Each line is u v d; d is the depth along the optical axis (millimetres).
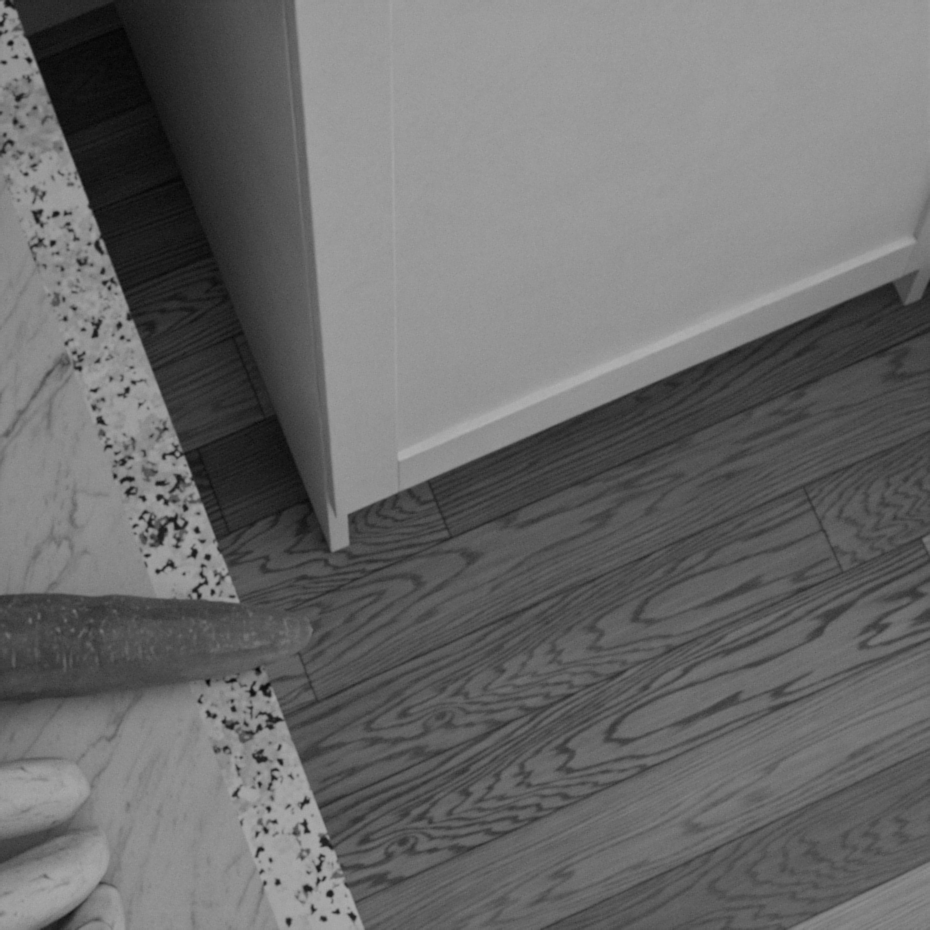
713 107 1427
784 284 1738
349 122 1243
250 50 1314
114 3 2012
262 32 1247
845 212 1664
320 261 1372
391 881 1788
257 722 865
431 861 1793
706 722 1825
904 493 1880
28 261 919
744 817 1802
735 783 1810
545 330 1623
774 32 1372
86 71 1996
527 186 1415
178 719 864
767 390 1907
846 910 1781
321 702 1830
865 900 1783
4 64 947
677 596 1855
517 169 1390
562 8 1245
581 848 1796
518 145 1363
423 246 1427
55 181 931
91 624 838
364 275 1413
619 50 1312
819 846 1796
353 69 1197
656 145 1440
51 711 865
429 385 1621
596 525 1873
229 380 1910
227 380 1910
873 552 1866
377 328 1487
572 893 1785
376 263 1405
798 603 1853
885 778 1811
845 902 1783
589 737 1821
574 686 1833
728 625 1848
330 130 1242
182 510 889
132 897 845
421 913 1781
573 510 1876
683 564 1863
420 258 1440
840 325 1924
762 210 1598
